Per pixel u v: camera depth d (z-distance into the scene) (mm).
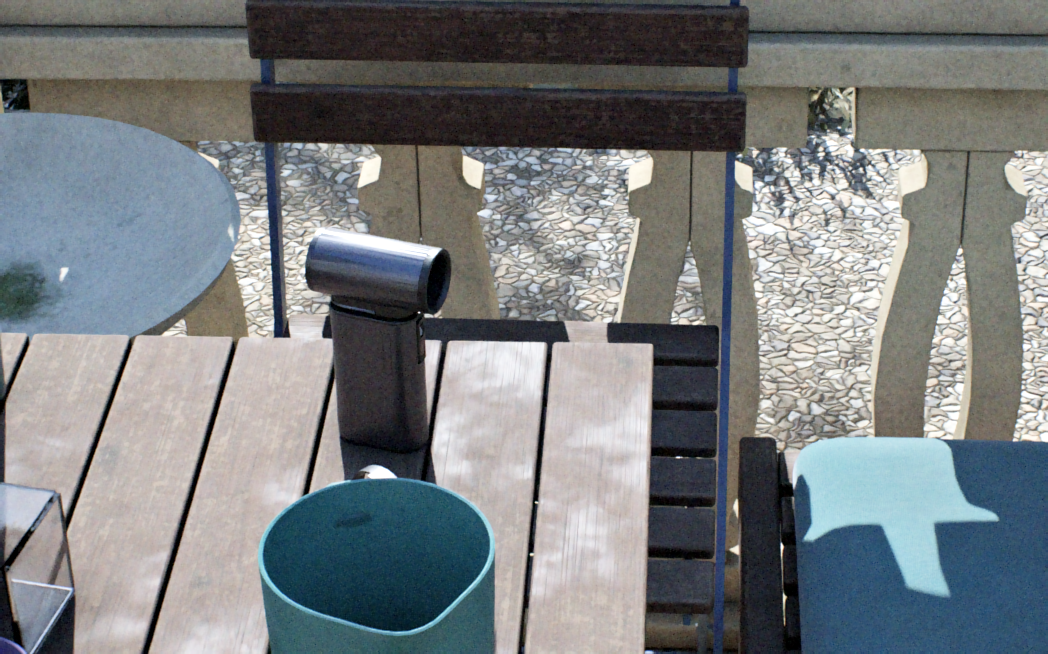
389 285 1546
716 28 2096
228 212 2046
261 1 2117
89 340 1745
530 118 2143
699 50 2108
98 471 1610
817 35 2214
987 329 2399
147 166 2156
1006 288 2373
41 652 1456
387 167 2339
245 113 2312
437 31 2117
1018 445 2275
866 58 2201
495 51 2123
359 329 1579
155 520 1564
